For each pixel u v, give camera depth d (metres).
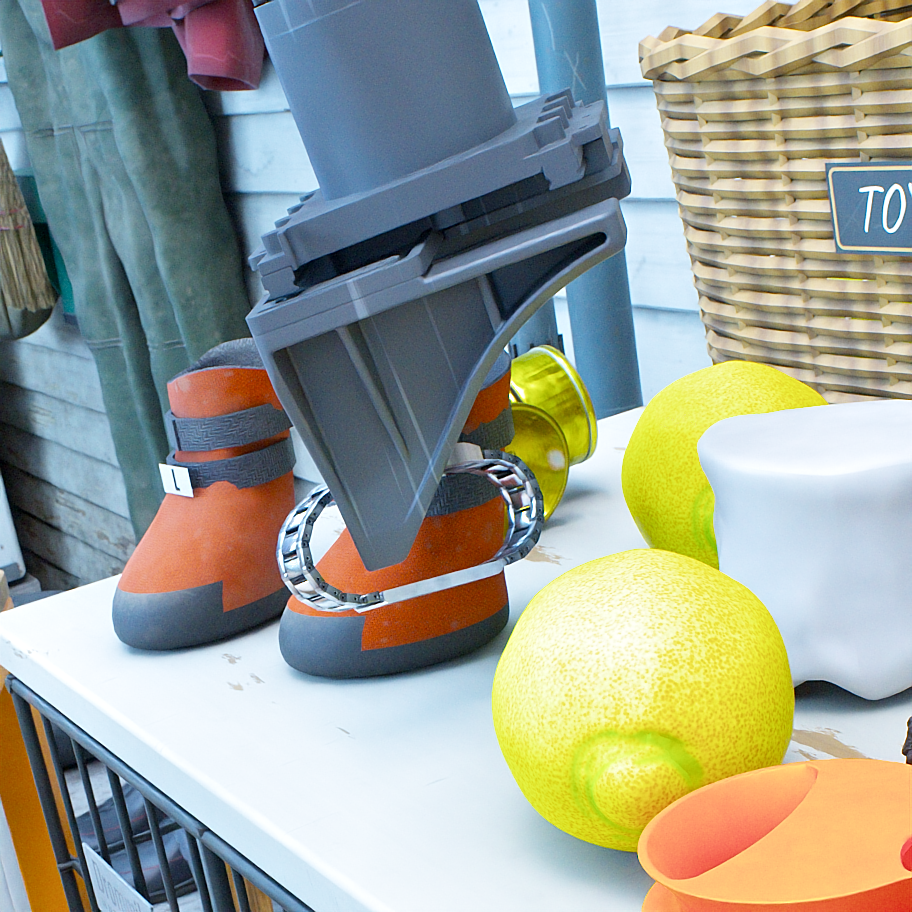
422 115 0.483
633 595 0.447
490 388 0.592
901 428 0.511
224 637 0.698
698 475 0.604
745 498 0.517
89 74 1.802
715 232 0.782
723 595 0.454
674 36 0.752
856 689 0.521
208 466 0.685
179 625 0.683
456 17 0.481
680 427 0.612
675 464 0.609
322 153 0.500
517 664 0.459
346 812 0.532
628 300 1.107
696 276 0.761
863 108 0.623
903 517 0.502
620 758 0.433
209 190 1.855
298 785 0.557
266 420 0.682
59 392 2.653
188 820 0.605
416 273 0.478
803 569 0.512
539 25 1.046
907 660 0.515
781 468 0.504
